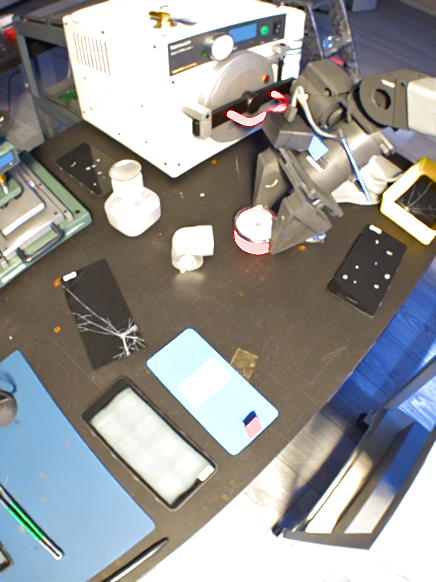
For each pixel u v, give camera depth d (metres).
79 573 0.318
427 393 1.178
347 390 1.194
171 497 0.368
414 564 0.333
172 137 0.531
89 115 0.667
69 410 0.418
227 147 0.656
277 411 0.420
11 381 0.430
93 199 0.590
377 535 0.364
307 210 0.438
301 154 0.452
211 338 0.468
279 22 0.497
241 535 0.966
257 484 1.047
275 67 0.574
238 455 0.396
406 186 0.613
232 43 0.455
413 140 1.927
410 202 0.588
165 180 0.610
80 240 0.546
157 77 0.452
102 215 0.571
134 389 0.430
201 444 0.403
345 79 0.402
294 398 0.429
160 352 0.456
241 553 0.937
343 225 0.563
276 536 0.952
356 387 1.198
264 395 0.432
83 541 0.338
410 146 1.891
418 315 1.335
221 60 0.466
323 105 0.415
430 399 1.166
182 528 0.354
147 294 0.499
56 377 0.439
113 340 0.464
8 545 0.325
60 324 0.476
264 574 0.901
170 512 0.363
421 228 0.531
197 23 0.432
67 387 0.433
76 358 0.452
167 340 0.466
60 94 1.118
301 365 0.450
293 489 1.036
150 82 0.470
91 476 0.377
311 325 0.477
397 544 0.349
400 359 1.246
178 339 0.465
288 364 0.451
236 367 0.449
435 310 1.346
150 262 0.525
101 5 0.508
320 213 0.469
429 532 0.352
